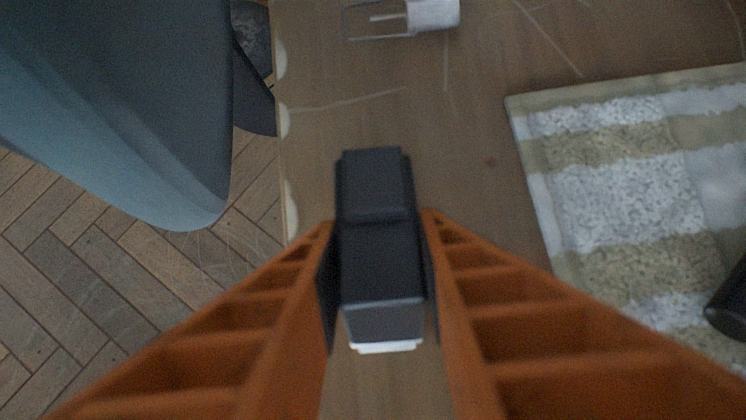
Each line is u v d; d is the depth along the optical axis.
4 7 0.094
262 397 0.059
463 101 0.184
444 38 0.193
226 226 0.947
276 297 0.090
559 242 0.161
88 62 0.123
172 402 0.061
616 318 0.067
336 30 0.196
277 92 0.188
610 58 0.188
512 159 0.176
